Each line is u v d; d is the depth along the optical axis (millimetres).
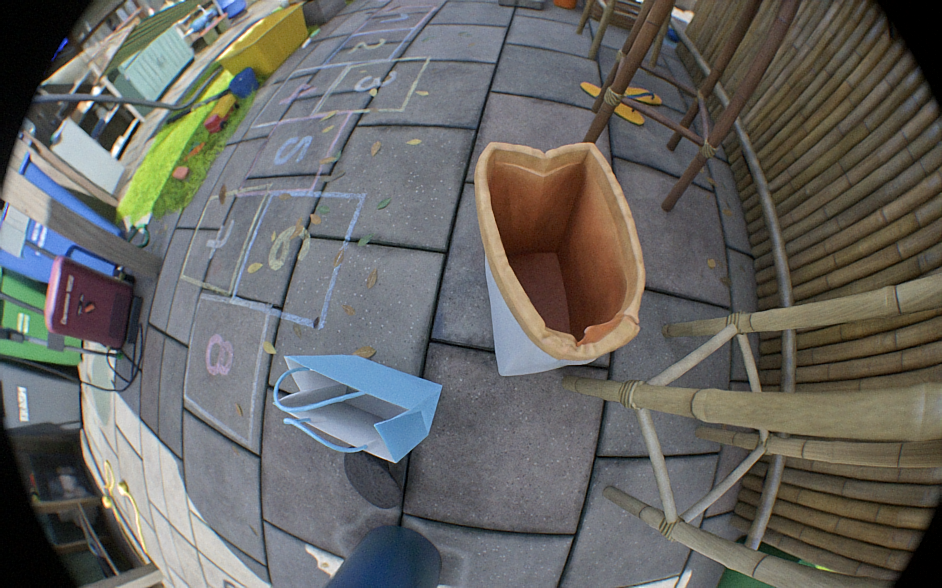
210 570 379
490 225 314
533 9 976
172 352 566
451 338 595
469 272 627
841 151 232
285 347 584
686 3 1137
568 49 860
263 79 854
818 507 204
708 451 530
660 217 669
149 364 551
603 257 388
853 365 238
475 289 618
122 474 402
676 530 268
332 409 453
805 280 427
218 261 636
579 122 742
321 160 704
